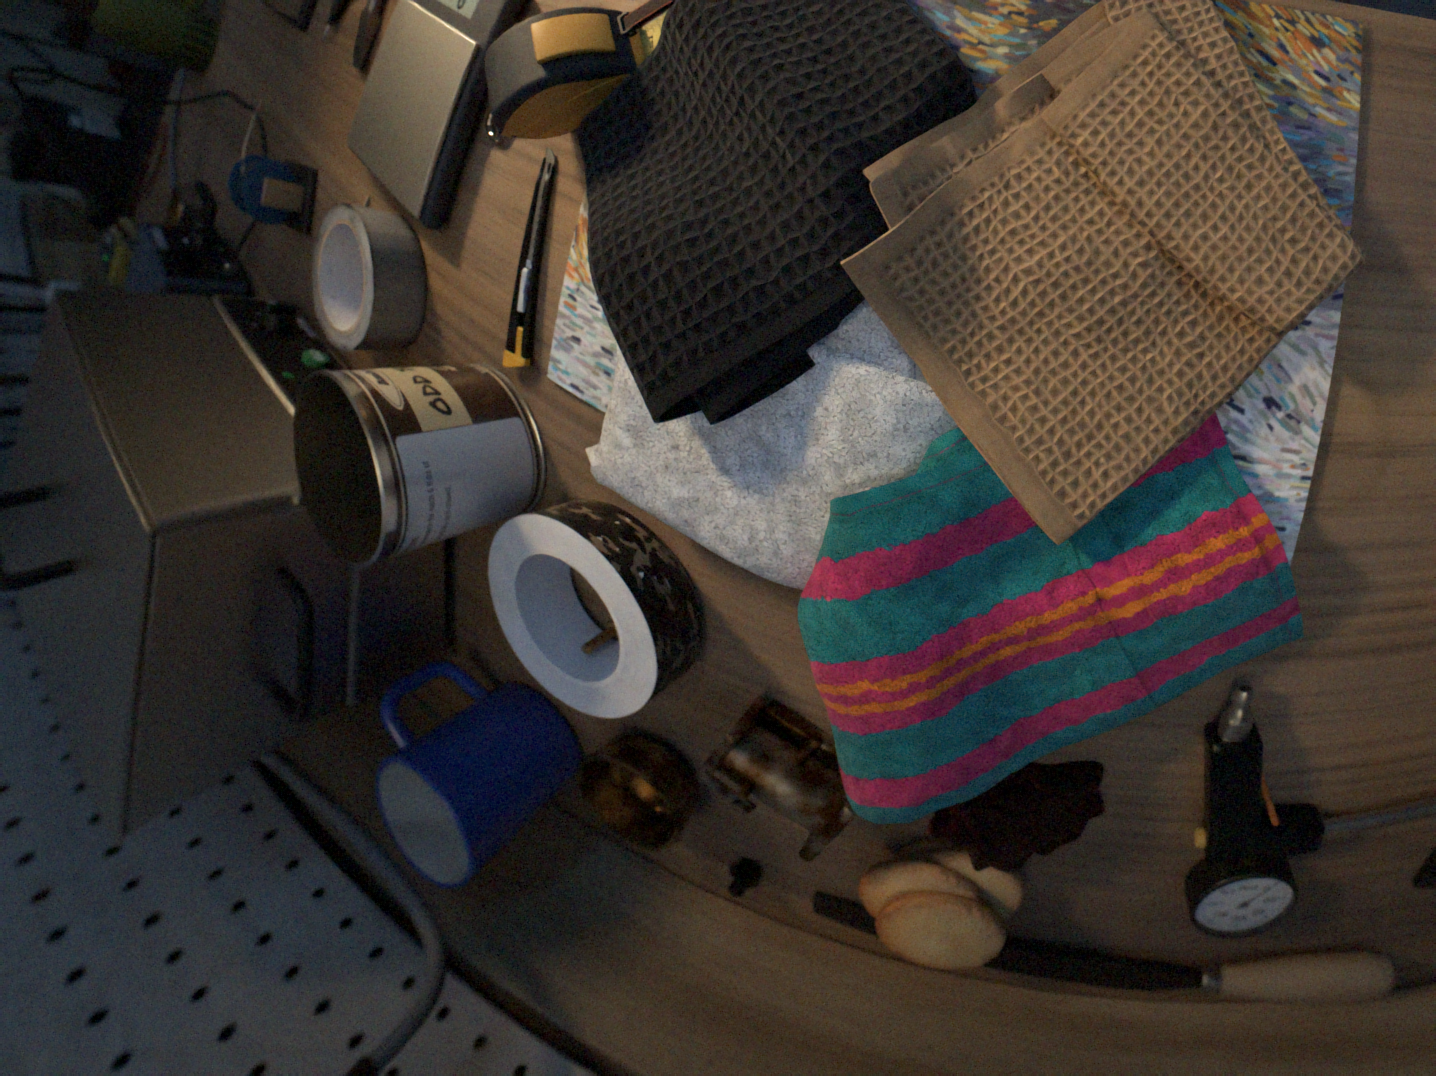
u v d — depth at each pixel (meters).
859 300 0.238
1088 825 0.150
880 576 0.173
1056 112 0.284
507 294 0.266
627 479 0.194
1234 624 0.188
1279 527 0.224
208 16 0.346
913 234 0.250
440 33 0.303
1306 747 0.167
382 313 0.218
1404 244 0.280
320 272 0.213
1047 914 0.116
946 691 0.153
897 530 0.185
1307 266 0.242
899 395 0.230
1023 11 0.327
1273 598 0.193
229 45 0.329
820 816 0.123
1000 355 0.247
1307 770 0.159
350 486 0.133
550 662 0.138
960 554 0.190
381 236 0.239
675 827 0.109
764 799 0.123
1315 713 0.177
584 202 0.286
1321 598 0.209
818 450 0.216
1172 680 0.178
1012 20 0.325
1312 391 0.251
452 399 0.191
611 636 0.178
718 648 0.192
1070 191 0.274
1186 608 0.186
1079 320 0.252
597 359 0.252
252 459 0.098
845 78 0.282
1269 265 0.243
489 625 0.169
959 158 0.280
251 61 0.322
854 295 0.238
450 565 0.183
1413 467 0.234
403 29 0.304
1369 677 0.184
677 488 0.199
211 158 0.276
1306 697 0.183
